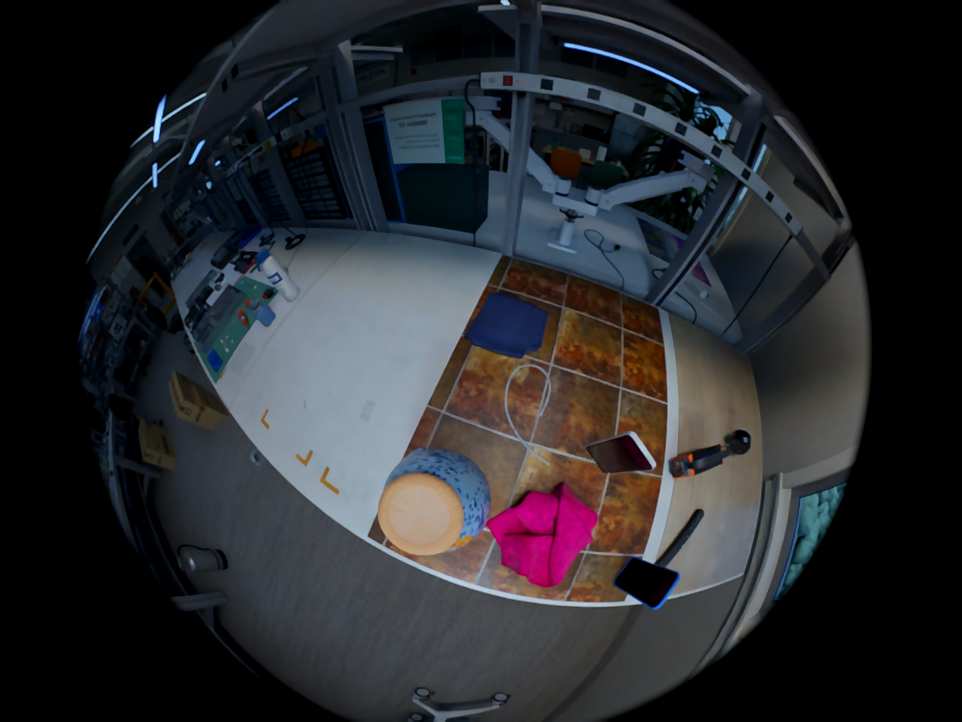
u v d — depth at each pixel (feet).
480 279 2.201
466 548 1.058
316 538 2.716
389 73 8.356
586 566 0.934
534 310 1.912
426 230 2.787
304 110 10.836
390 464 1.337
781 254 1.252
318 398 1.556
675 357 1.734
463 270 2.273
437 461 0.857
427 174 2.090
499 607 2.237
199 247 4.332
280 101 1.295
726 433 1.268
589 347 1.793
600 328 1.896
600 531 1.060
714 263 3.369
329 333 1.881
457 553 1.039
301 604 1.714
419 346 1.807
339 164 1.959
